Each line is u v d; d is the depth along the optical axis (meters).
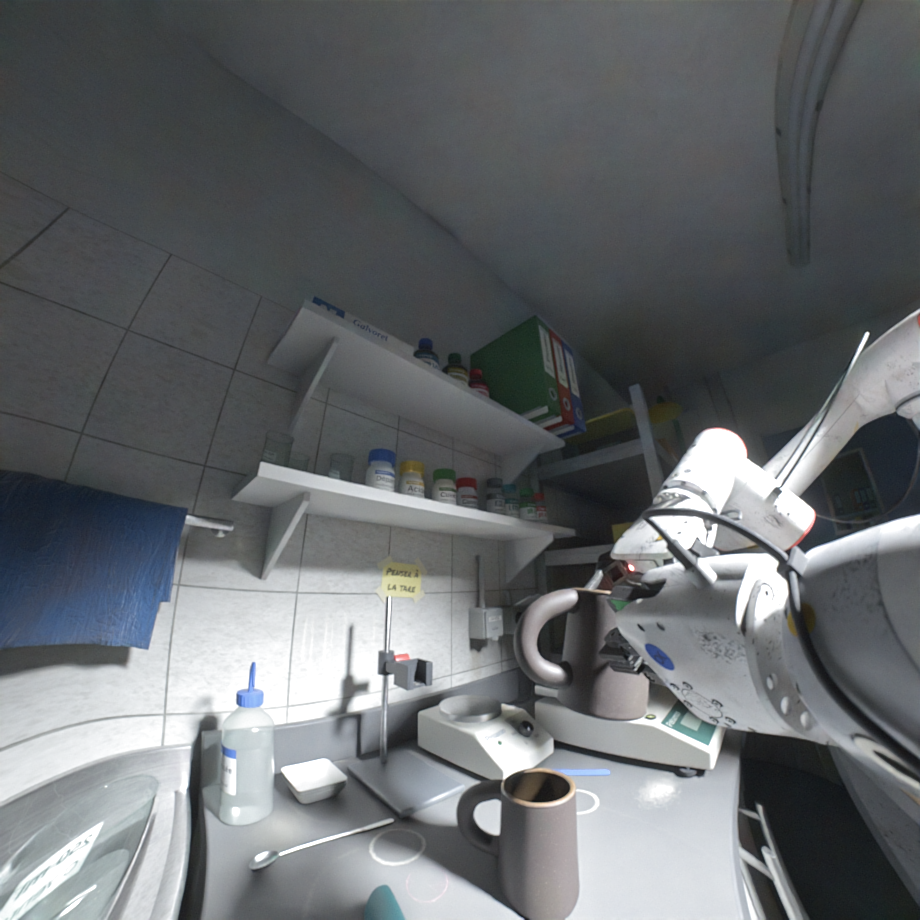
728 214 1.164
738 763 0.384
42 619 0.271
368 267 0.942
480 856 0.278
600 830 0.304
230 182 0.670
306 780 0.401
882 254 1.172
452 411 0.852
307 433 0.677
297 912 0.212
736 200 1.098
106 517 0.350
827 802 1.106
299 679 0.527
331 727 0.503
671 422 2.443
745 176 0.997
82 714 0.304
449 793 0.398
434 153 1.046
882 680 0.063
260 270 0.687
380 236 1.020
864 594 0.071
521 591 1.034
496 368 1.048
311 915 0.210
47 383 0.364
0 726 0.271
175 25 0.635
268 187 0.750
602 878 0.238
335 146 0.980
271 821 0.305
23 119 0.406
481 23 0.676
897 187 0.940
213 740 0.376
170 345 0.520
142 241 0.505
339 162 0.974
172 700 0.382
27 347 0.352
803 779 1.213
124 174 0.488
